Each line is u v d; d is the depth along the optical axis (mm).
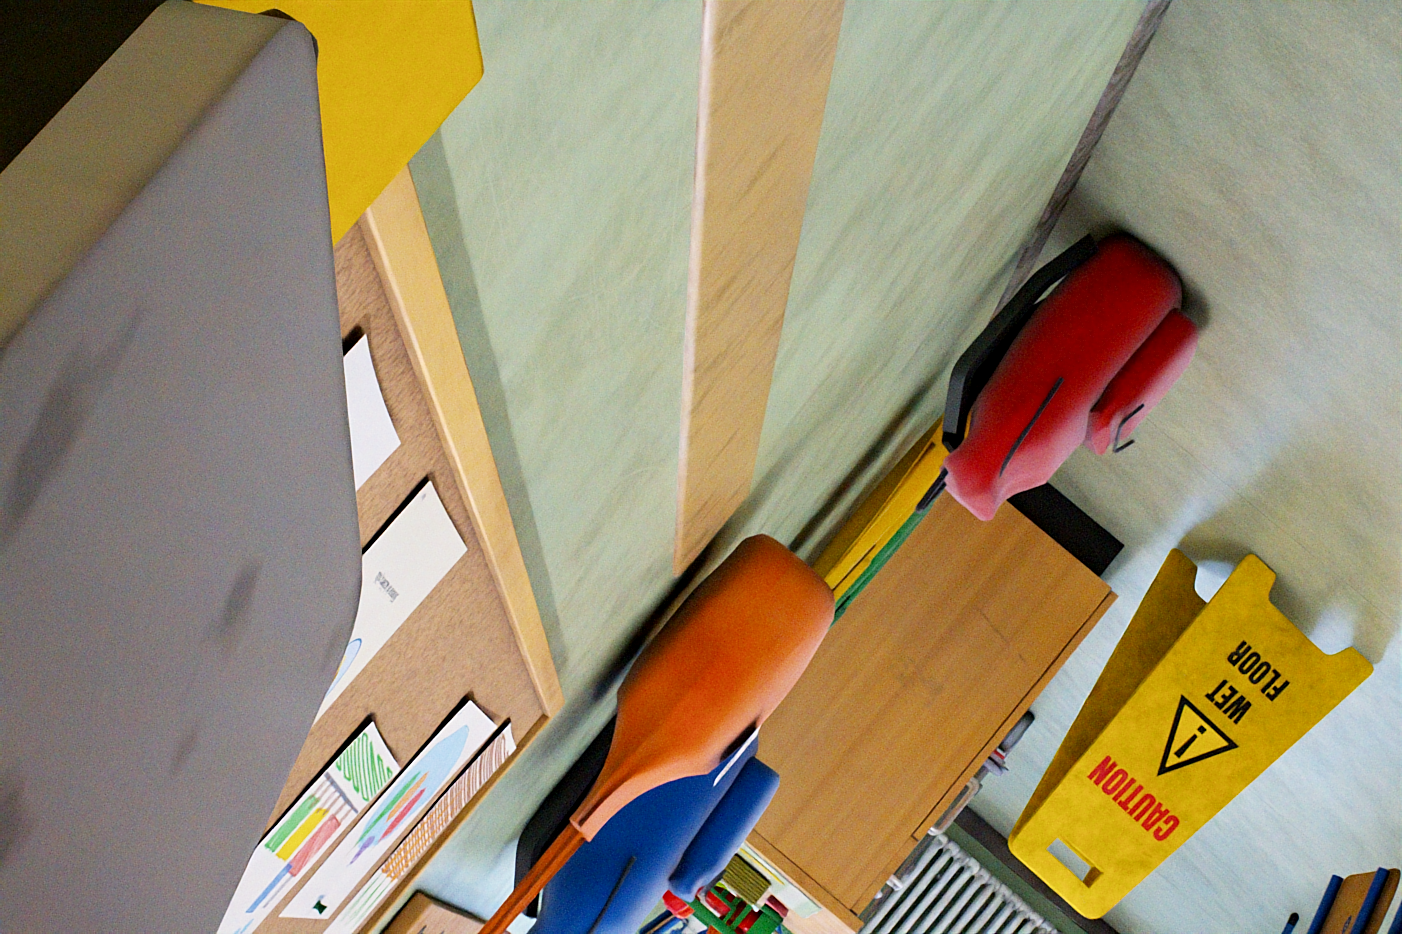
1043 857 5127
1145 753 5098
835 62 1752
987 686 5586
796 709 5573
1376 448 4134
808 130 1797
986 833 10509
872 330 3141
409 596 1708
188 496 70
